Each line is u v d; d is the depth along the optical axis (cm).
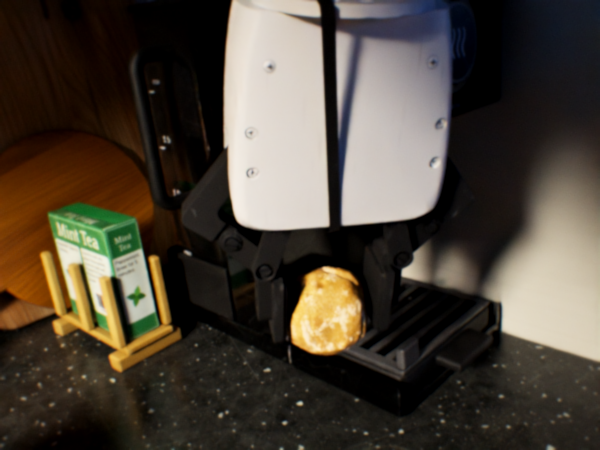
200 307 53.7
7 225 55.2
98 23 62.2
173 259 54.3
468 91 38.0
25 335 56.8
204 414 42.1
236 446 38.5
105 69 62.9
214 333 53.3
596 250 41.5
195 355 50.0
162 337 51.2
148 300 50.3
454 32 34.6
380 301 29.9
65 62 59.8
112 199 62.5
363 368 40.4
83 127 61.4
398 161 24.9
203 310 53.3
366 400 40.6
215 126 43.1
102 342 53.9
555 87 40.0
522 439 36.4
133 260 48.5
